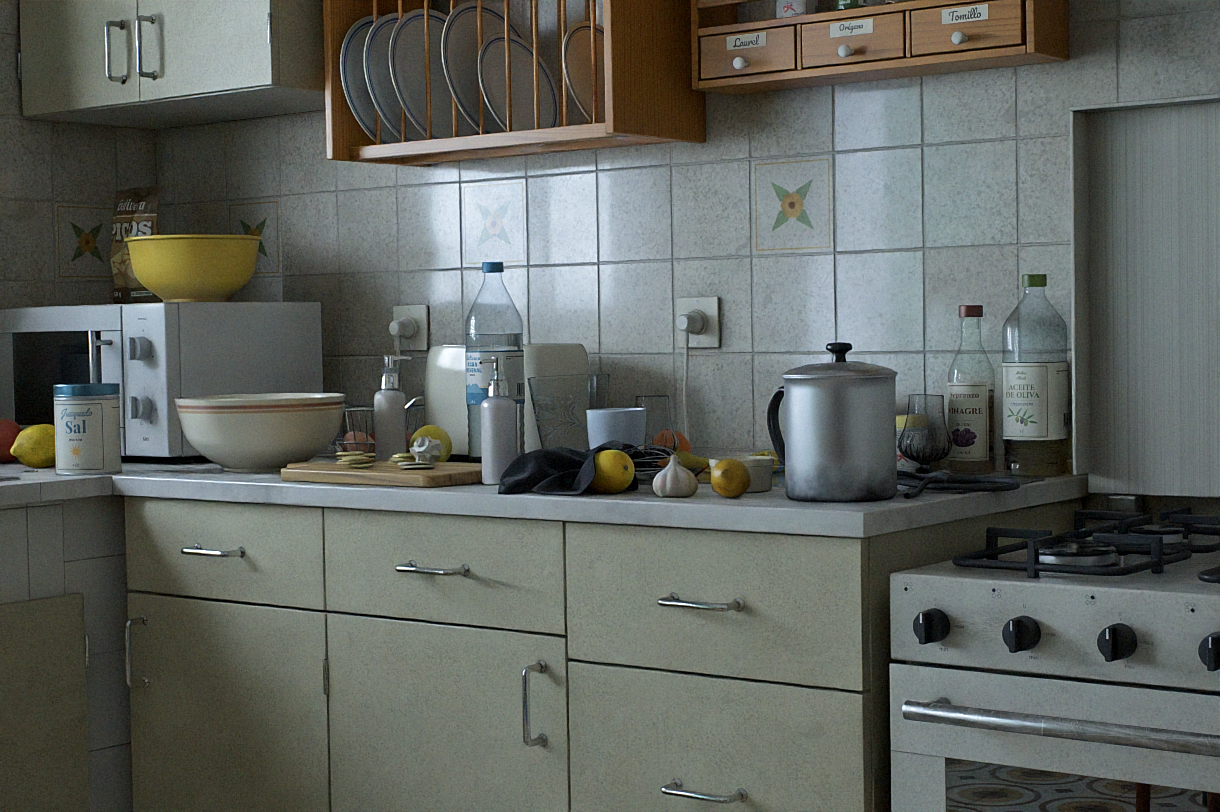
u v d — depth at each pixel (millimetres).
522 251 3354
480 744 2644
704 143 3118
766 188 3051
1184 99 2540
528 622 2584
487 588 2625
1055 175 2760
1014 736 2180
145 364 3301
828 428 2374
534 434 3086
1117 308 2657
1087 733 2062
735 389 3101
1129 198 2640
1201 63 2628
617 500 2472
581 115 3265
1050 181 2765
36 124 3692
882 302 2935
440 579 2676
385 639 2743
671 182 3161
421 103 3246
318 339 3541
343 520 2784
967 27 2709
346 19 3302
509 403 2737
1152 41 2667
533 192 3334
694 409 3151
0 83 3629
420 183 3490
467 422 3154
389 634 2738
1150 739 2020
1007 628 2162
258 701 2906
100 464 3094
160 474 3077
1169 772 2073
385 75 3276
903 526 2326
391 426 3190
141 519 3051
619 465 2541
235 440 3021
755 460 2533
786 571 2338
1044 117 2767
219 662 2955
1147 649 2089
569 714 2548
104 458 3098
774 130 3038
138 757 3079
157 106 3520
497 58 3171
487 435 2736
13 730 2960
